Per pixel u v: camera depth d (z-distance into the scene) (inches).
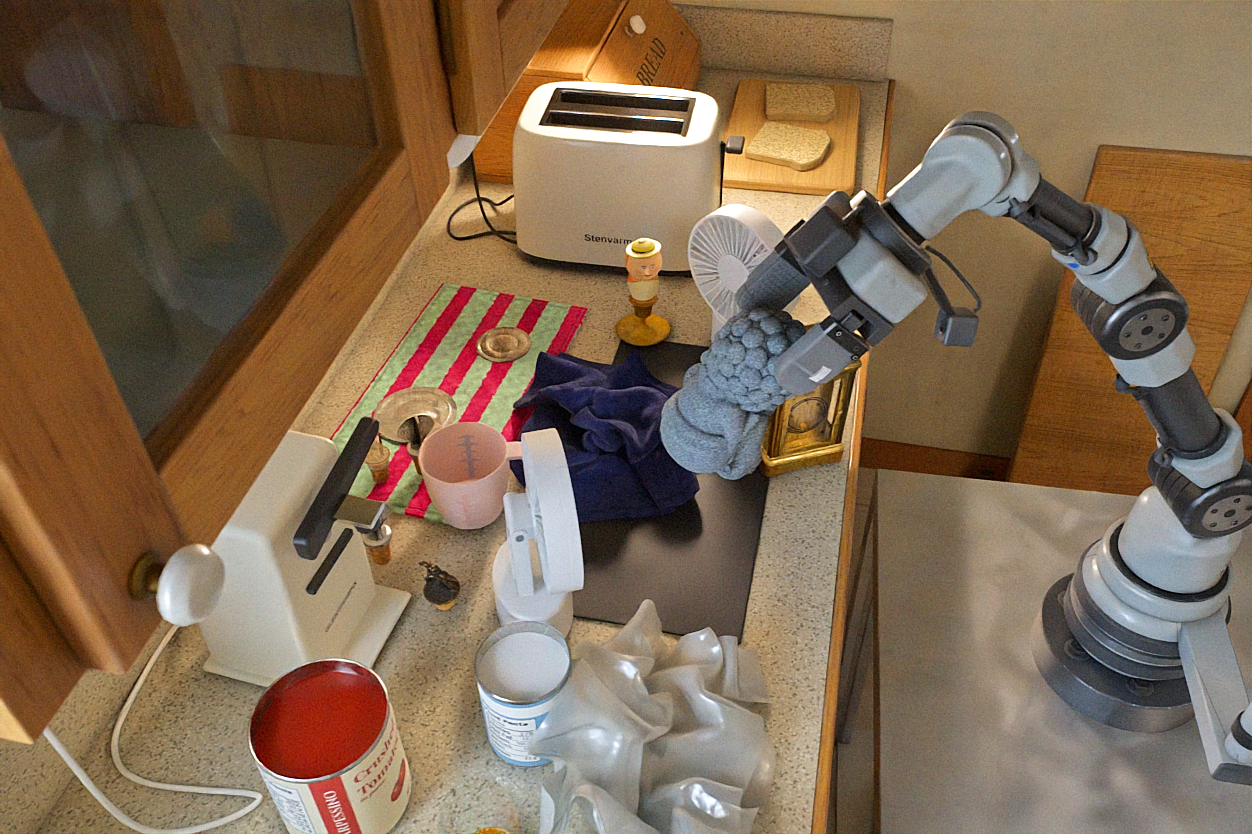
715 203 53.51
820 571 41.40
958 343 31.07
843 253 28.56
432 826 34.15
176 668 38.58
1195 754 42.94
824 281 28.85
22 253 13.26
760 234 44.55
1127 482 83.88
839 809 66.08
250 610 34.84
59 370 14.17
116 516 15.76
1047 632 45.03
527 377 49.71
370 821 32.83
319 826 32.13
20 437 13.66
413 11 23.42
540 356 48.27
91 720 36.00
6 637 15.13
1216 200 71.09
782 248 30.94
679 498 43.33
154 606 17.01
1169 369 33.00
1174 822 40.92
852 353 29.15
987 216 77.05
